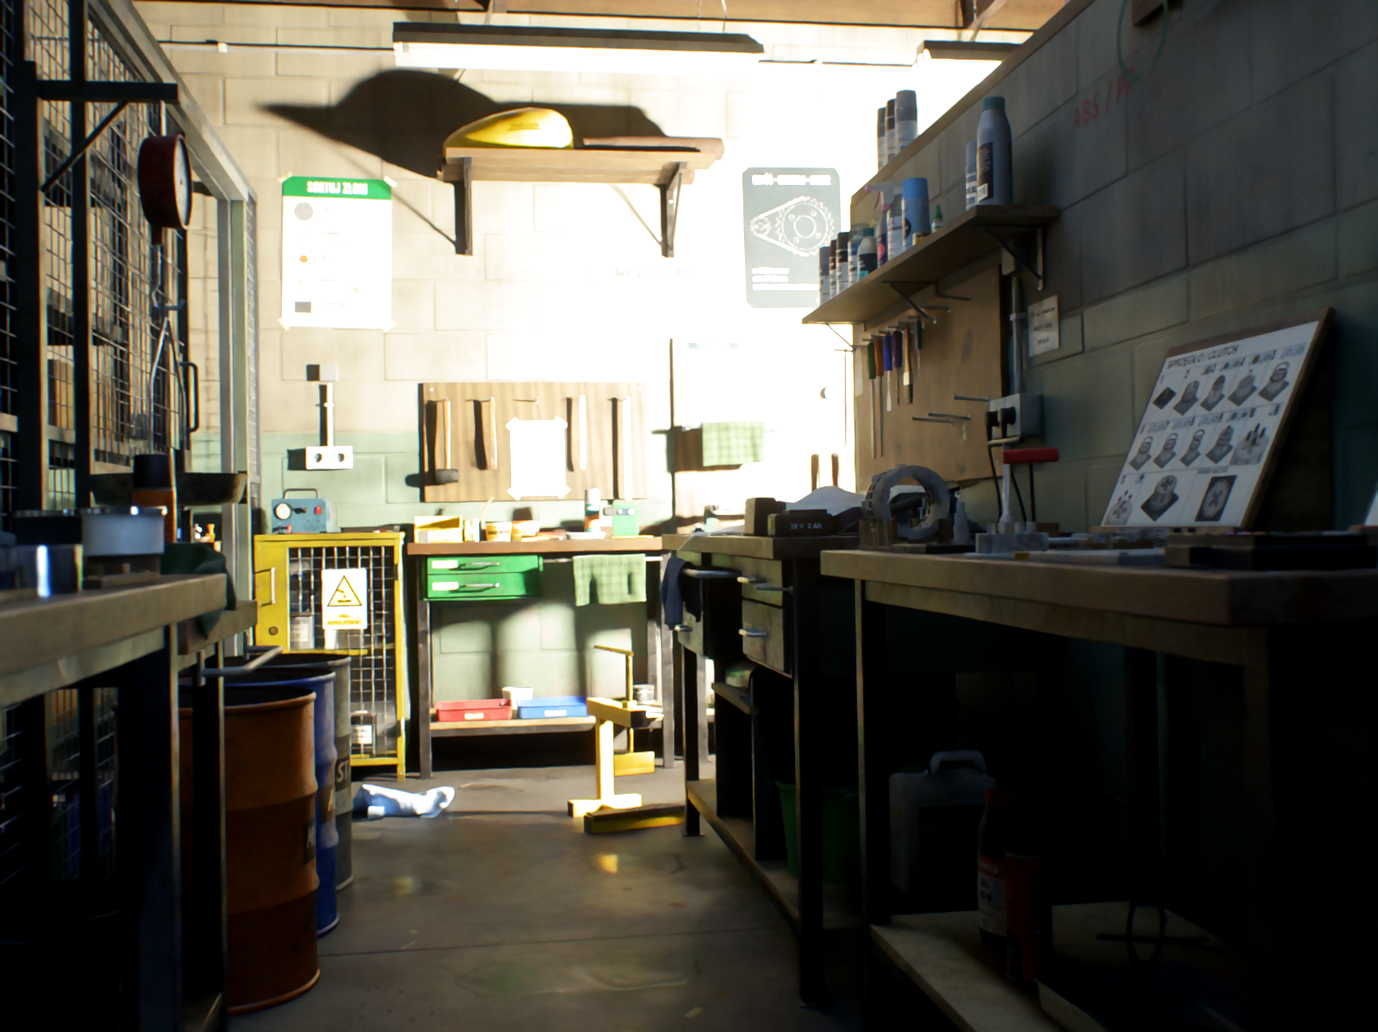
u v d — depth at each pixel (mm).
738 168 5903
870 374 3889
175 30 5572
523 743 5735
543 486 5742
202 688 2191
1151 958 2031
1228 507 1910
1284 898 1114
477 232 5739
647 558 5209
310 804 2838
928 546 1965
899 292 3505
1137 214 2461
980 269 3227
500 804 4667
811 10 5990
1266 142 2059
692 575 3252
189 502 2376
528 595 5296
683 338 5839
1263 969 1132
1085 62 2661
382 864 3857
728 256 5892
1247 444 1931
